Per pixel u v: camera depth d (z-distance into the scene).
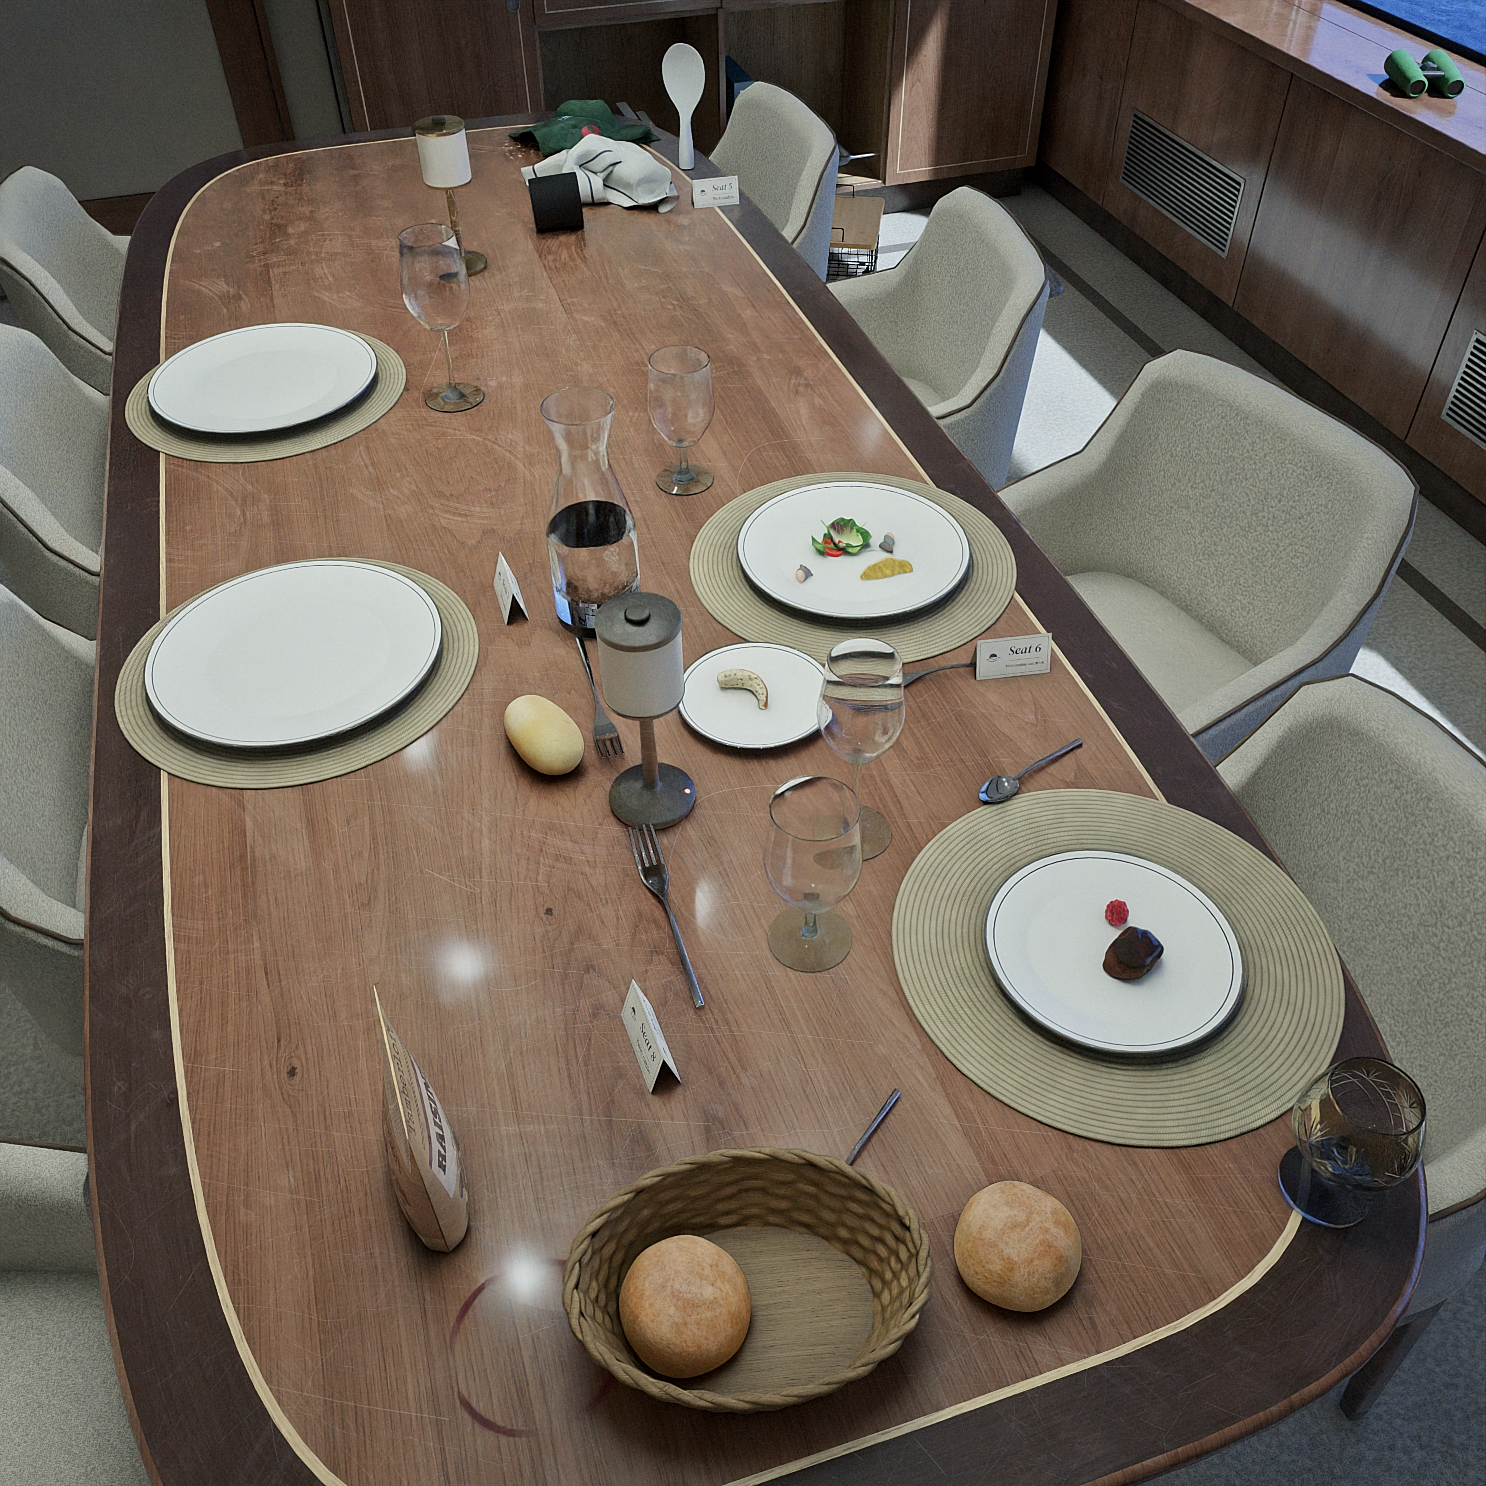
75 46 3.415
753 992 1.121
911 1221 0.896
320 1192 0.994
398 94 3.428
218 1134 1.029
